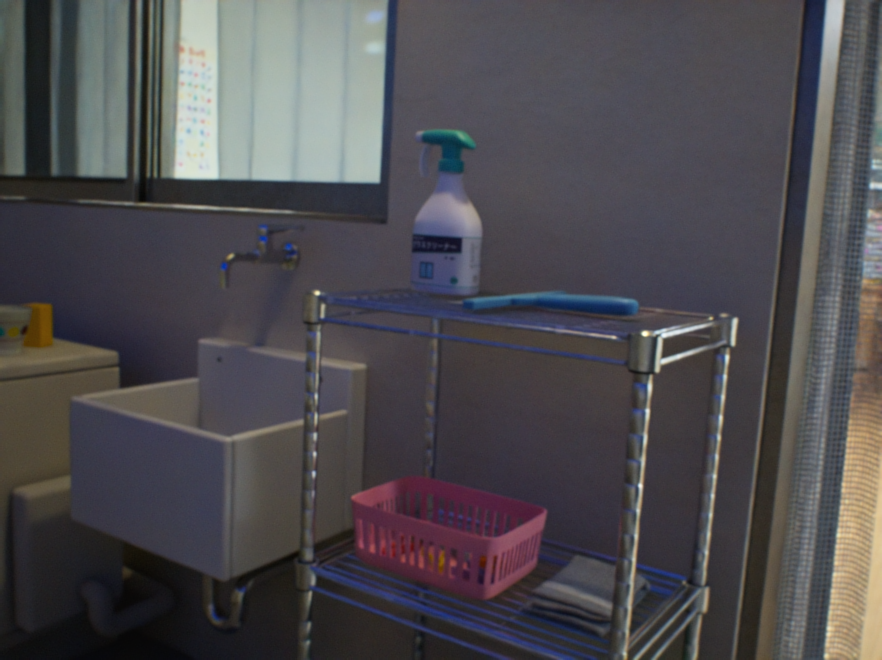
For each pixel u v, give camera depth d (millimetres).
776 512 1123
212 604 1430
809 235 1085
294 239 1497
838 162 1144
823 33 1025
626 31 1137
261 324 1558
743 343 1087
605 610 949
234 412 1550
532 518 1114
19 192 2020
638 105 1137
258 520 1252
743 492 1102
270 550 1281
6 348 1538
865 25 1127
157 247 1702
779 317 1082
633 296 1163
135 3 1733
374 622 1468
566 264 1214
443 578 1025
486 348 1299
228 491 1196
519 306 1081
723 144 1080
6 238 2006
